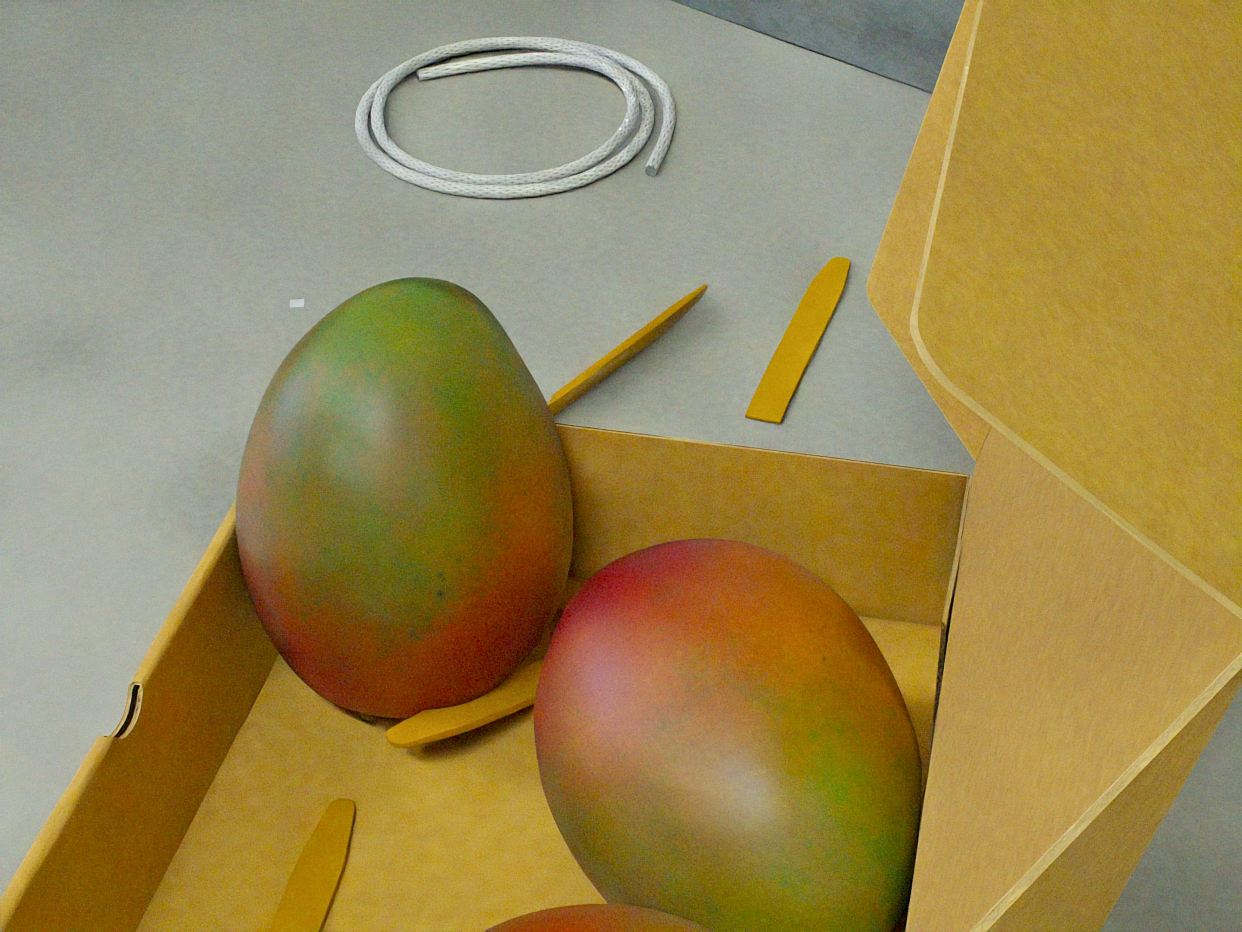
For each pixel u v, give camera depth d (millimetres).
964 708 572
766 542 747
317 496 650
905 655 743
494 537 665
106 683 745
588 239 967
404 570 654
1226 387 351
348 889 667
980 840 487
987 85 360
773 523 741
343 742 715
